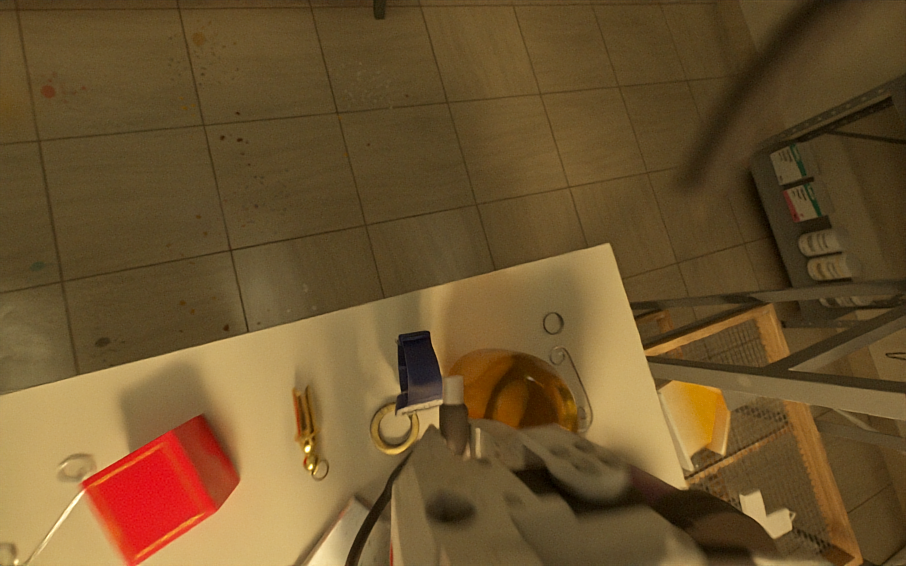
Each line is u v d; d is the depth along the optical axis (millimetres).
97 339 945
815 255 1537
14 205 945
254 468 226
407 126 1273
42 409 204
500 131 1369
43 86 1005
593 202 1428
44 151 981
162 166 1050
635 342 314
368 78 1263
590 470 87
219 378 229
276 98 1168
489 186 1319
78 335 936
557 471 91
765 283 1600
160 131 1064
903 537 1569
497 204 1315
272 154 1137
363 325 257
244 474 224
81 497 203
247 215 1089
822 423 626
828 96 1517
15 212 943
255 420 231
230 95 1132
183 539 212
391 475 237
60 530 198
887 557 1527
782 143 1599
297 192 1138
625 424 299
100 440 209
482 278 287
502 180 1337
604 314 311
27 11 1024
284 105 1171
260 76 1166
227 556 216
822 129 1550
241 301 1048
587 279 312
